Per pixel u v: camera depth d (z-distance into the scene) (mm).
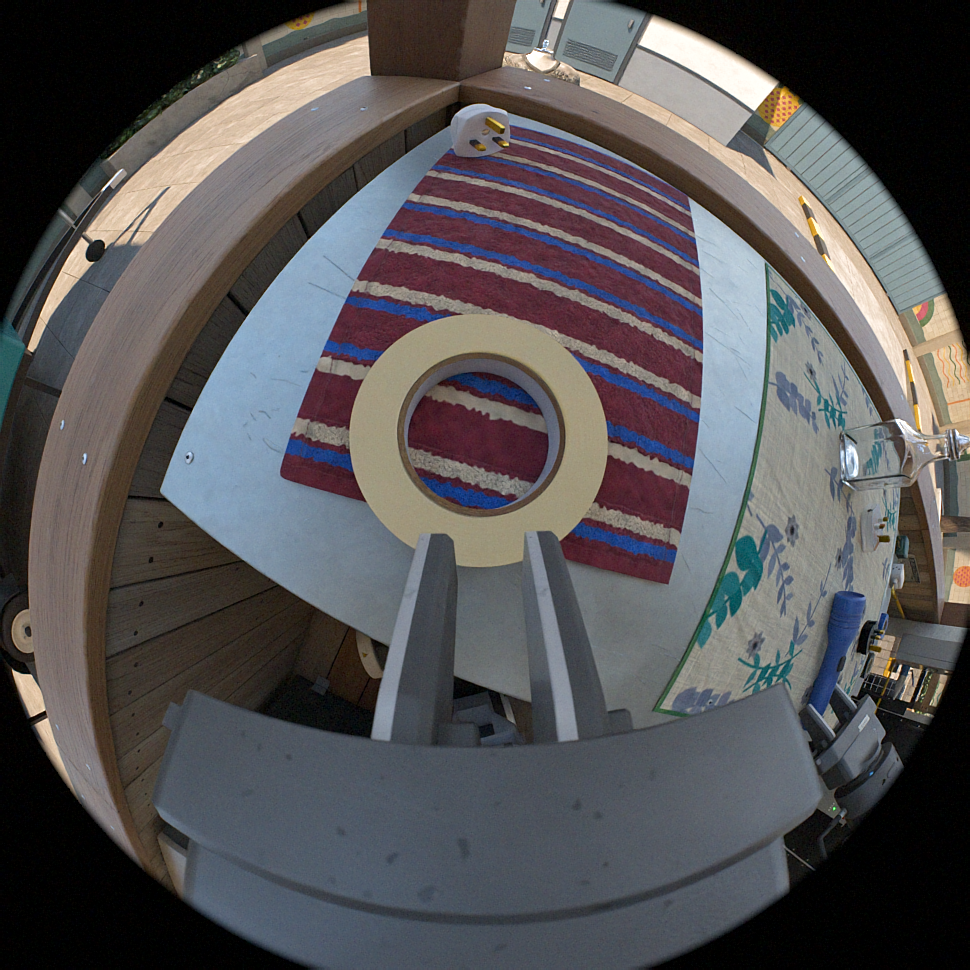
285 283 183
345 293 187
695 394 203
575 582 190
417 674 53
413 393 164
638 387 198
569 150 214
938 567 316
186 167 1089
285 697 884
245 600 508
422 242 190
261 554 172
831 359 243
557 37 1137
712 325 217
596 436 172
